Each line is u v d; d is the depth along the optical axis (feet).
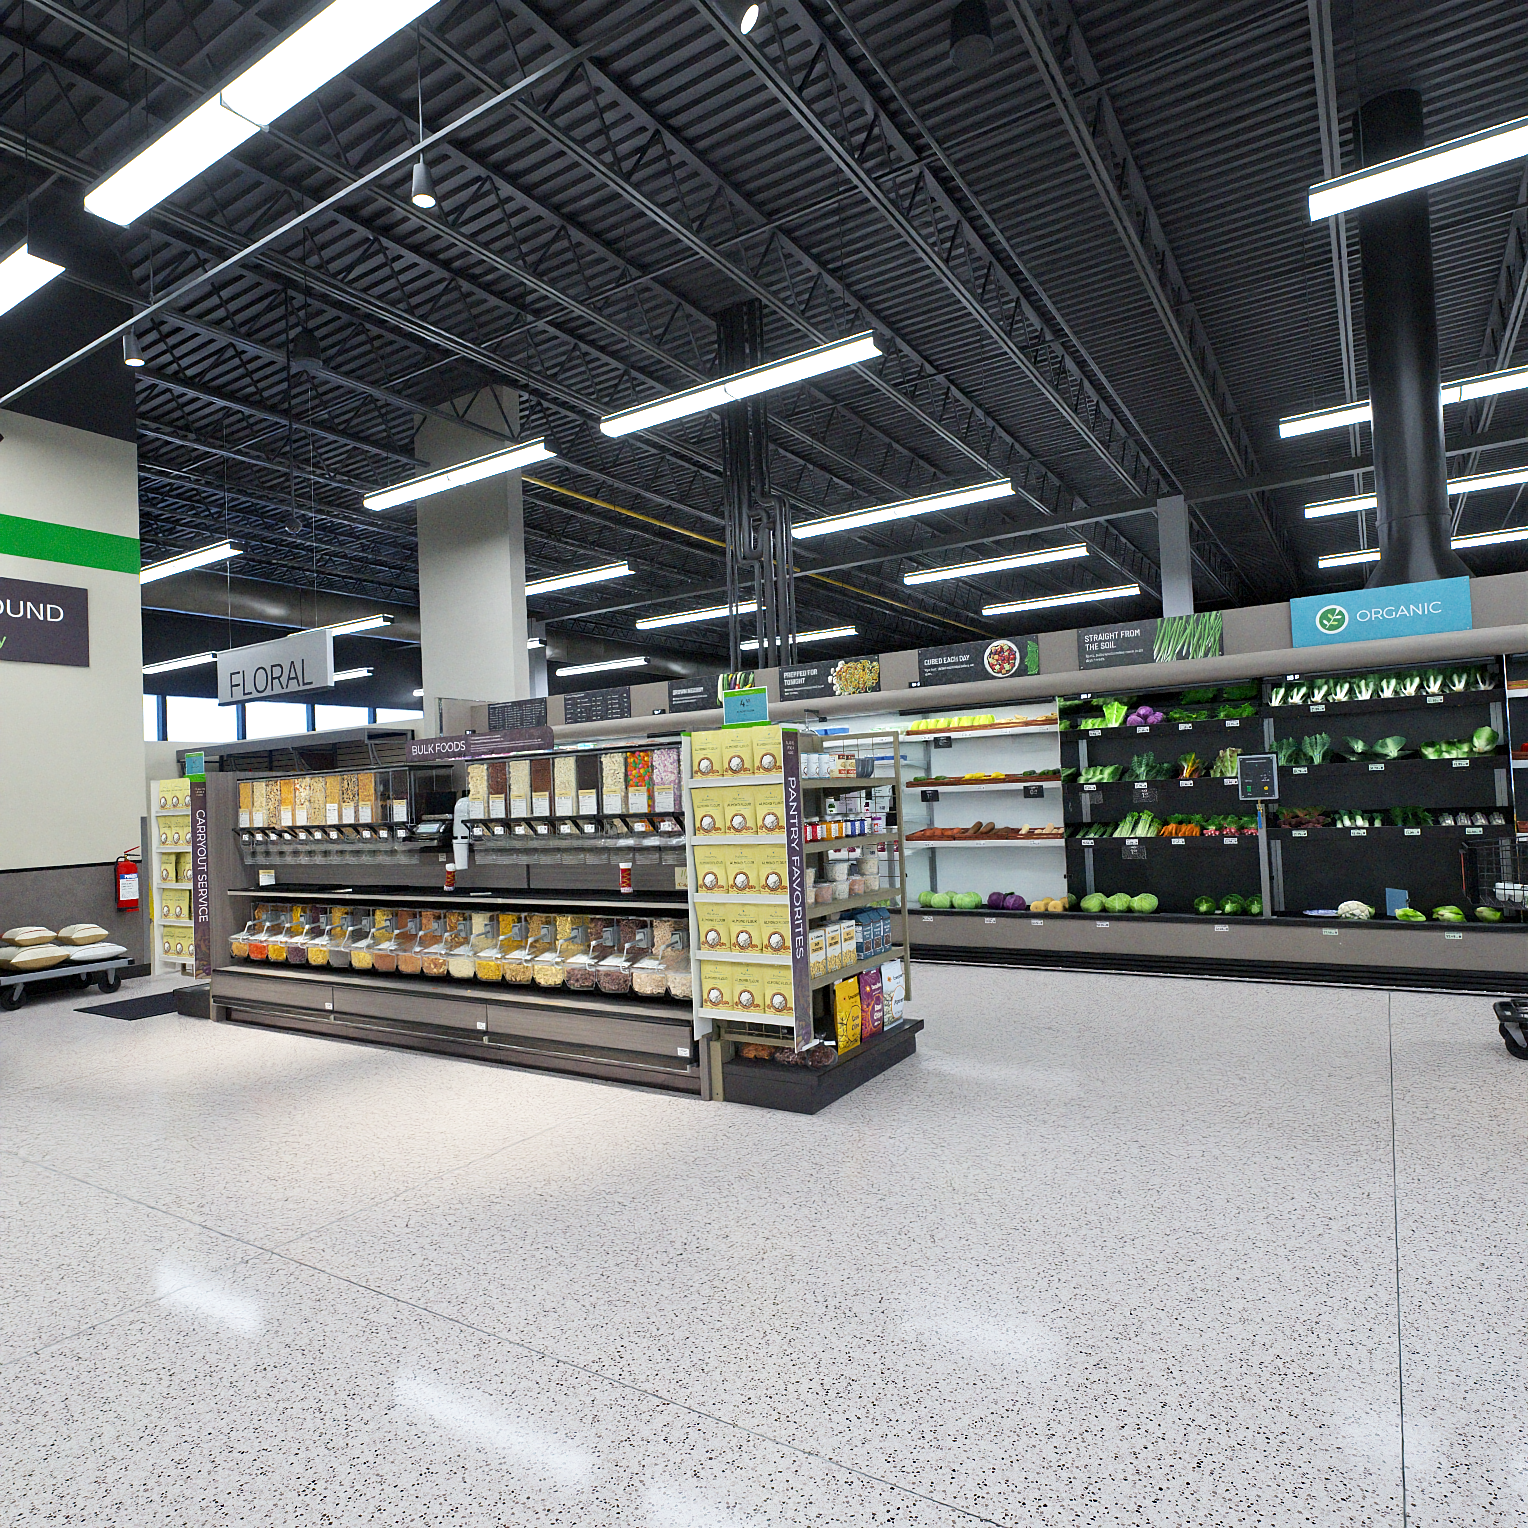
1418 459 21.685
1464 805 19.335
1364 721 20.245
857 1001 13.526
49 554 24.597
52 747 24.433
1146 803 22.554
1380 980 17.771
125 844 25.727
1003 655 22.954
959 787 23.308
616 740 31.217
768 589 29.531
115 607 25.832
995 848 24.488
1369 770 18.833
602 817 14.586
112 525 25.878
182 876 20.405
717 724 26.428
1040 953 21.119
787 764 12.173
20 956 21.981
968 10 14.178
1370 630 18.973
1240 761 18.883
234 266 15.614
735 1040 13.044
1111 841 21.231
